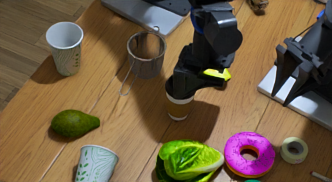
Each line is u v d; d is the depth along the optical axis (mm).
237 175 1282
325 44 1100
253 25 1550
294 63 1163
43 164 1277
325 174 1294
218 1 1154
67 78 1419
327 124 1354
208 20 1135
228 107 1389
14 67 2397
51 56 1458
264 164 1263
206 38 1152
